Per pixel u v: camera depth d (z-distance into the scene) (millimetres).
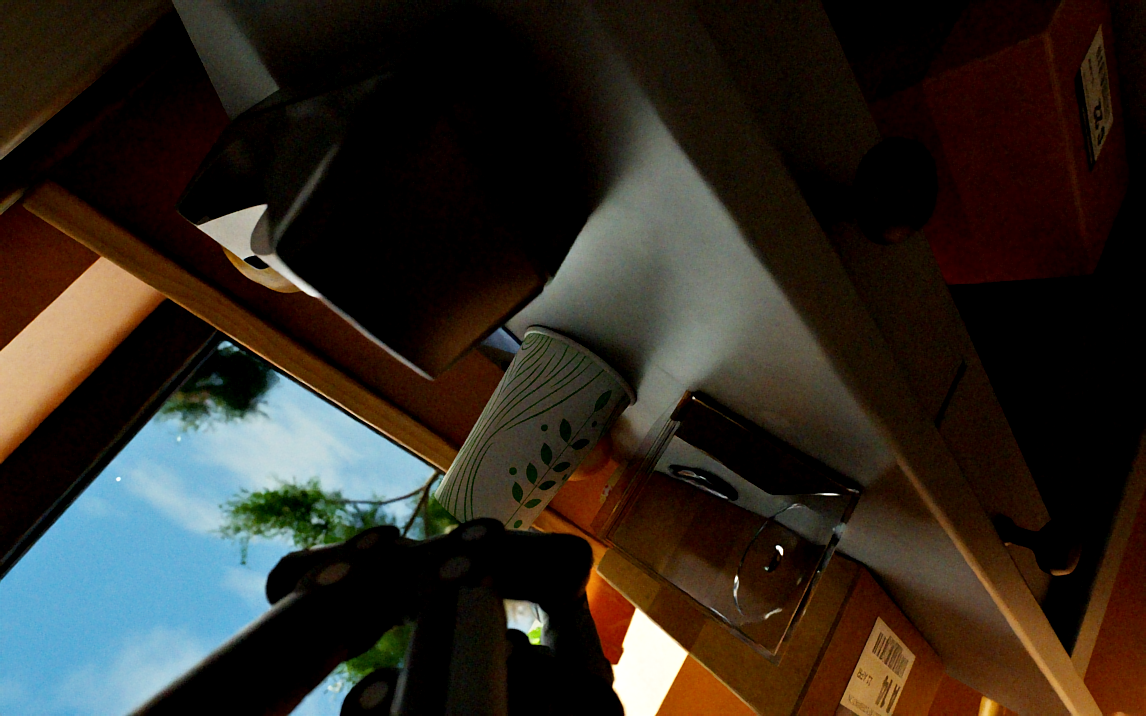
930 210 141
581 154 104
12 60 228
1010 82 355
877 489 163
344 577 100
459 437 442
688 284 123
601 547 478
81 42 239
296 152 92
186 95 321
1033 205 417
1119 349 410
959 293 913
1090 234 418
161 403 492
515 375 234
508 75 88
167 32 281
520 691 109
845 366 116
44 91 234
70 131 265
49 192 259
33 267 293
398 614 98
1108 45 387
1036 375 609
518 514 220
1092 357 421
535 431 219
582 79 86
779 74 148
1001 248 466
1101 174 415
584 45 79
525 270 110
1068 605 338
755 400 160
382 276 88
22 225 289
